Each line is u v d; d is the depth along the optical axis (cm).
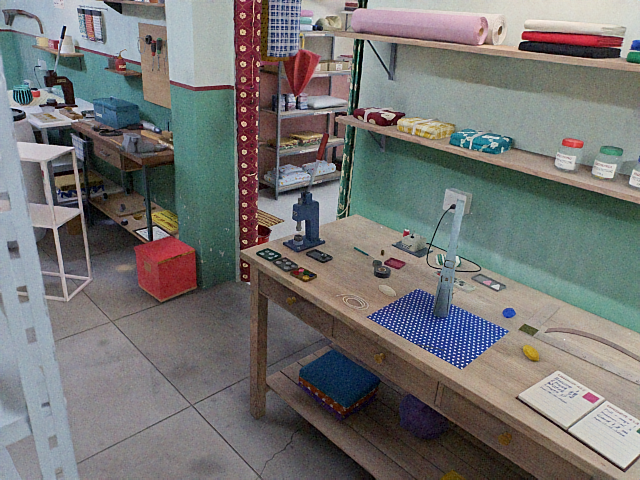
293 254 210.7
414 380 160.7
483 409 143.7
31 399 56.8
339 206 265.0
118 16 391.6
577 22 152.0
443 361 152.0
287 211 486.8
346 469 220.0
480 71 190.9
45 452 60.3
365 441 211.3
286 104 495.3
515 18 177.1
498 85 187.2
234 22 290.0
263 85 496.4
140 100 398.5
